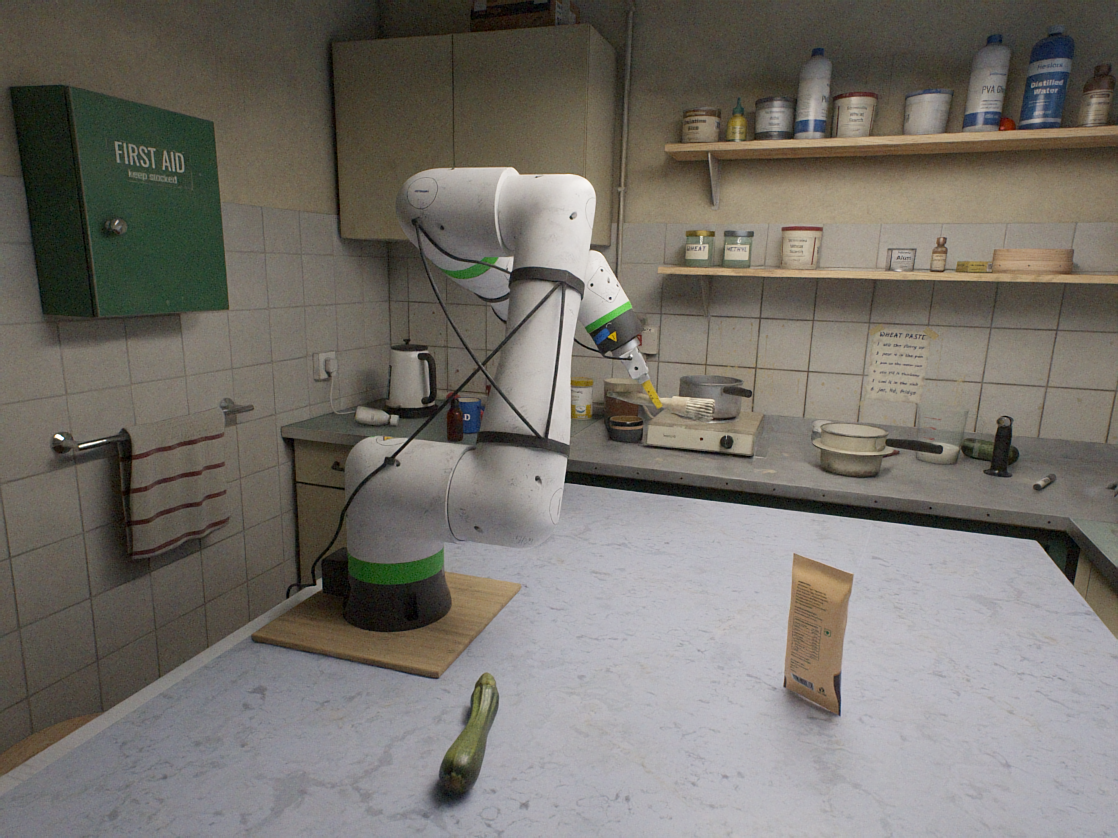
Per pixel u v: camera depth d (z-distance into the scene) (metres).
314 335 2.323
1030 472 1.920
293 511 2.310
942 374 2.143
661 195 2.304
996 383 2.102
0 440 1.481
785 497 1.765
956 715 0.891
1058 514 1.592
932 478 1.839
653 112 2.265
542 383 0.975
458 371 2.658
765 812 0.723
